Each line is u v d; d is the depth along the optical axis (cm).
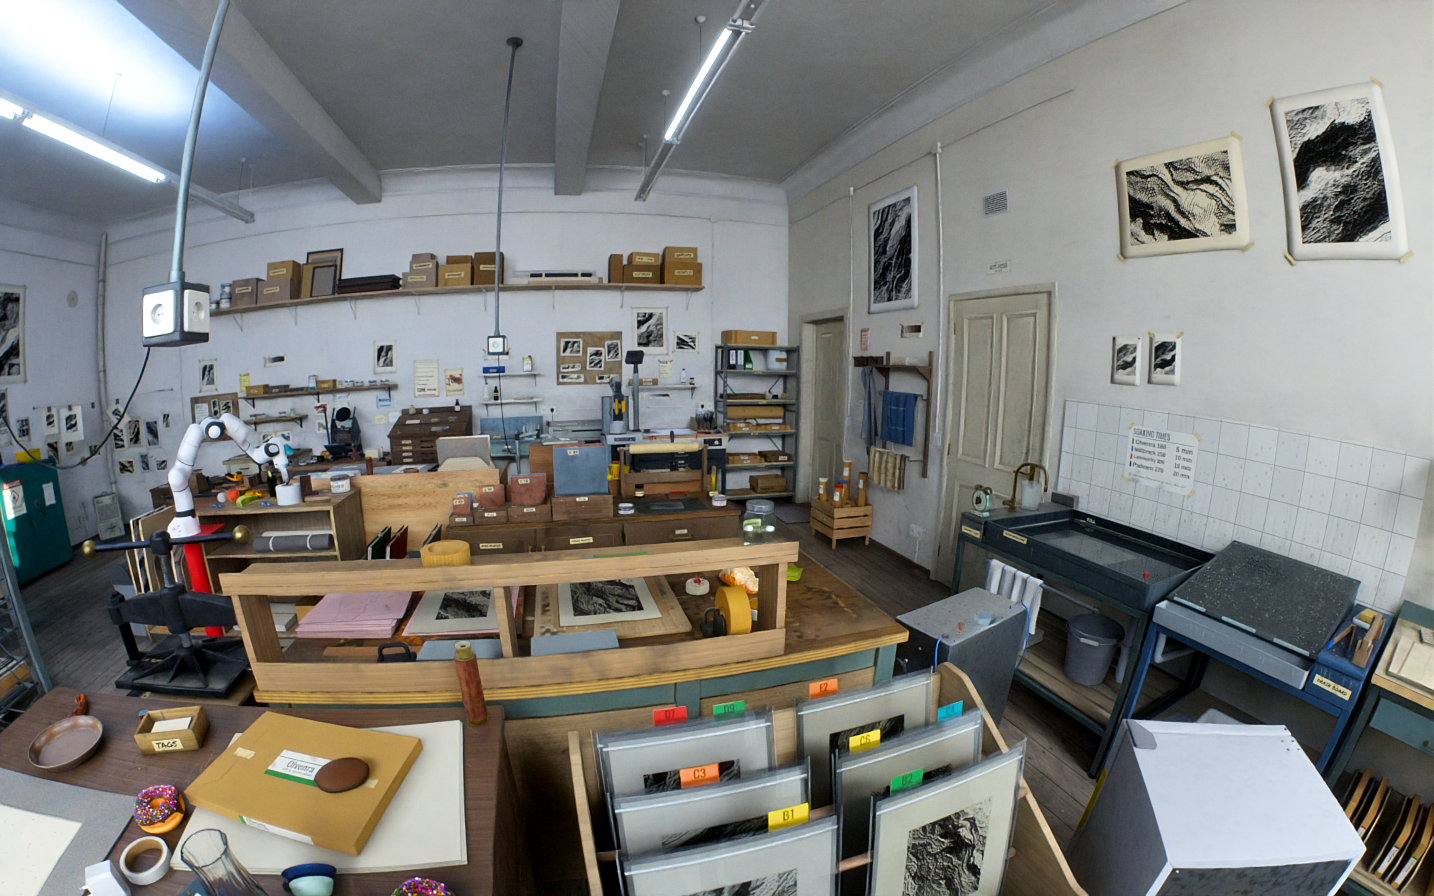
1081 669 203.5
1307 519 140.9
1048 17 210.1
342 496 279.3
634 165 532.4
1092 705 187.5
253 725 76.9
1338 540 126.4
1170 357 205.8
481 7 228.5
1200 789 68.9
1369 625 94.8
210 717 79.0
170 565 101.4
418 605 144.5
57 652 180.0
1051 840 74.0
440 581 102.2
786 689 135.1
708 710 129.6
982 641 153.1
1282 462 152.4
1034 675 217.1
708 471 643.9
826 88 353.1
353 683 100.0
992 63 270.4
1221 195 160.9
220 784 59.6
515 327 557.6
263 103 229.0
